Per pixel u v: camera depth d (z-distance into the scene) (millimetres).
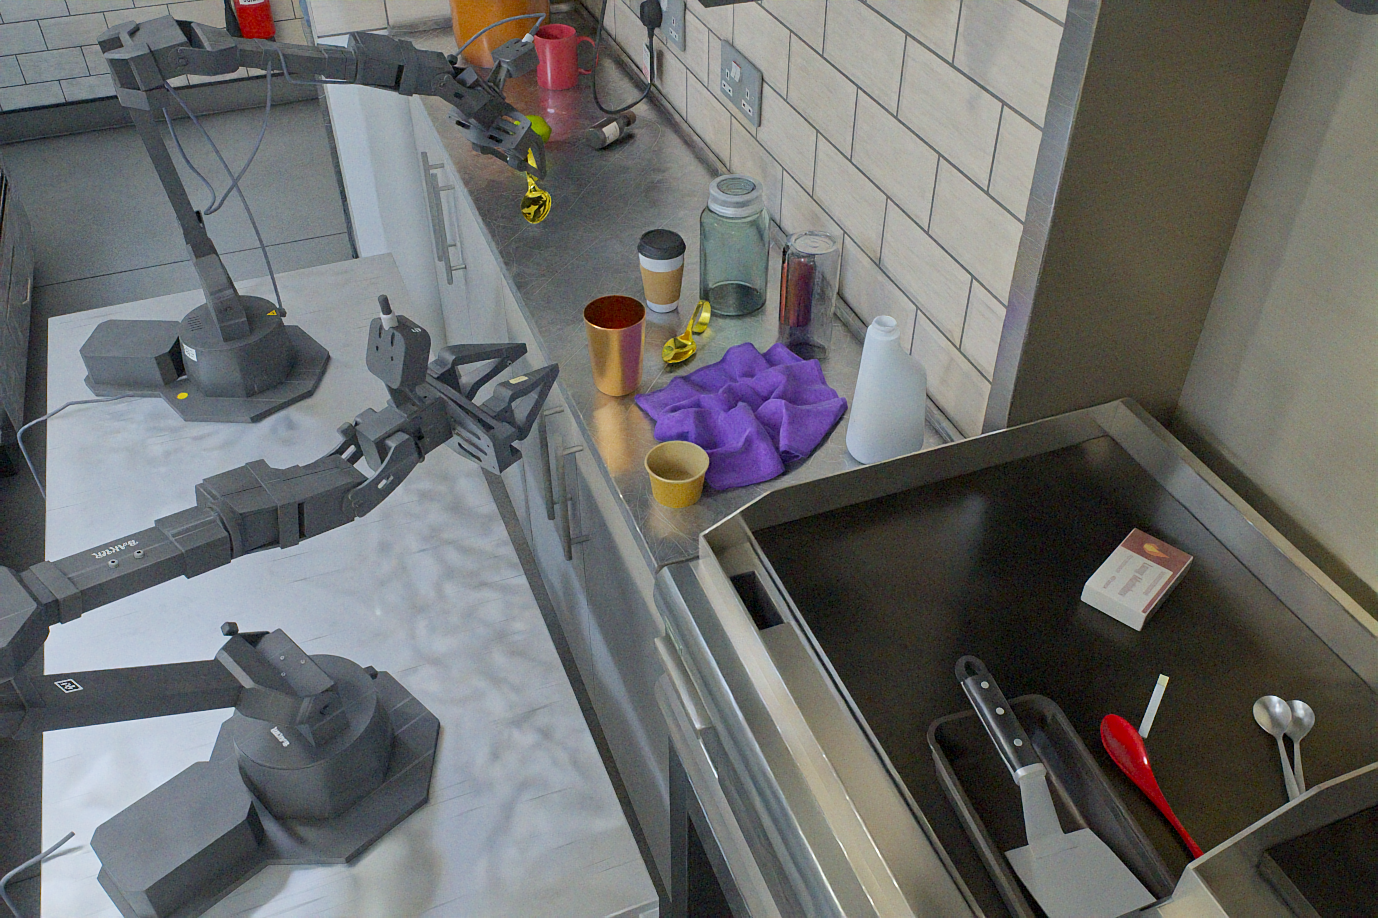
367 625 1228
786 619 1218
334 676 1073
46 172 3958
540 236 1847
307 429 1474
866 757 1089
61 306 3338
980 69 1238
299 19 4233
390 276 1747
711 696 1174
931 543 1278
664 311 1679
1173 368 1402
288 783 1011
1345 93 1123
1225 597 1218
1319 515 1275
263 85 4318
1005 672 1143
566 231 1859
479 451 982
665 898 1972
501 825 1049
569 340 1631
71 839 1039
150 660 1193
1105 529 1295
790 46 1658
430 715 1129
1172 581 1201
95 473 1411
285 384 1530
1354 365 1186
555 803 1066
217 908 990
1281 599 1214
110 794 1074
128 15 4026
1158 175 1202
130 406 1510
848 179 1581
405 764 1087
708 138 2042
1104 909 907
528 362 1897
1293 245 1223
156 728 1129
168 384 1530
